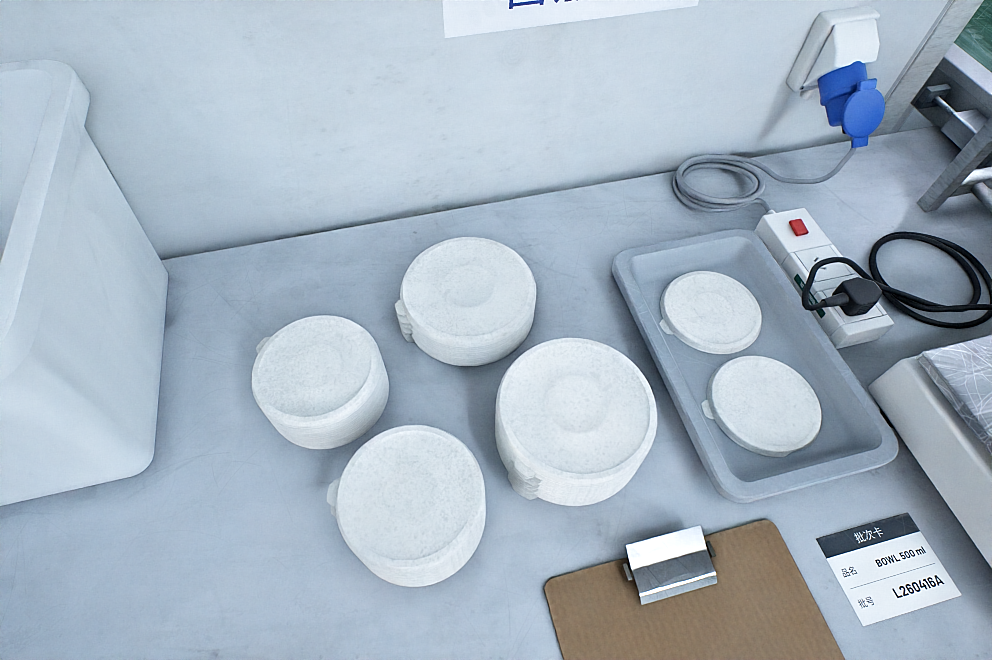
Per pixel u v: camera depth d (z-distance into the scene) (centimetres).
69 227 46.0
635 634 47.0
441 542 44.6
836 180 78.6
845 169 79.8
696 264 68.6
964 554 51.2
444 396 59.5
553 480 48.4
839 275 64.5
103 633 47.0
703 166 79.1
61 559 50.2
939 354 51.0
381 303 66.1
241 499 53.3
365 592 49.0
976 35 86.7
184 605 48.3
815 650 46.5
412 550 44.3
